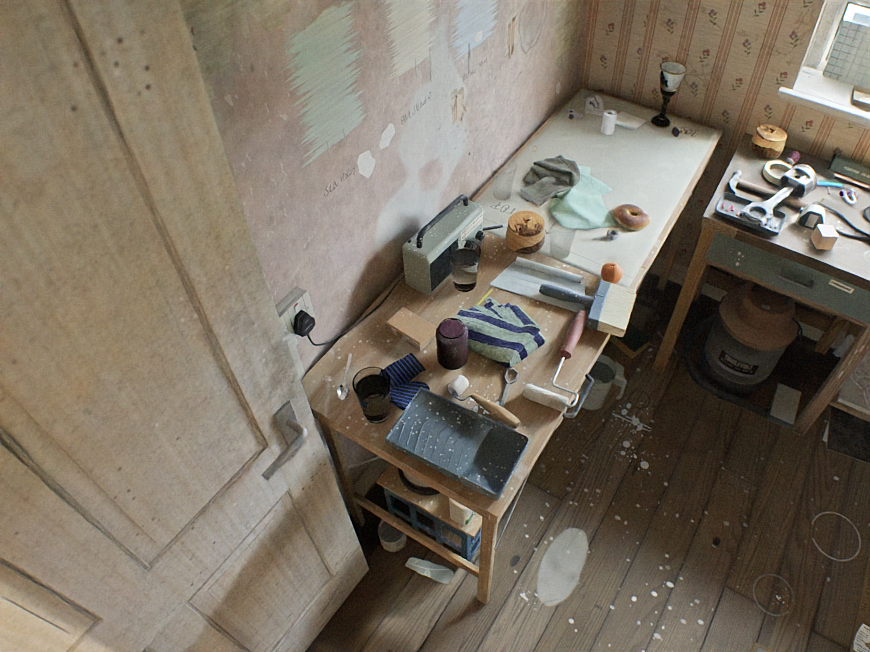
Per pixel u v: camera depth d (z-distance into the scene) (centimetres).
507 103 188.9
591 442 223.8
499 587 190.8
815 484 209.0
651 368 244.4
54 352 68.6
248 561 127.5
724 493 208.6
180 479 97.7
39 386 68.5
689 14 197.0
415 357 150.7
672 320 221.4
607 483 213.0
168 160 71.2
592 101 220.7
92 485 82.2
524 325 152.4
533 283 165.7
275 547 135.1
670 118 218.3
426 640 180.7
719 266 195.0
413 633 182.2
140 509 92.2
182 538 104.2
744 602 184.1
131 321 76.6
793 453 217.3
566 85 226.4
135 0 59.1
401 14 126.6
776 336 213.7
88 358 73.1
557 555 196.9
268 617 147.2
